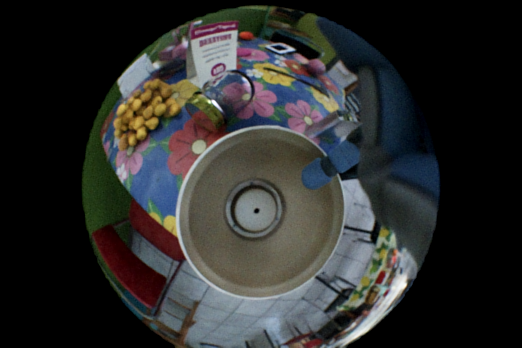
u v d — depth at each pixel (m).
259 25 0.275
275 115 0.214
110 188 0.263
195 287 0.739
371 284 0.405
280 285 0.099
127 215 0.498
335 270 1.202
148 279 0.154
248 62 0.210
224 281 0.084
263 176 0.178
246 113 0.198
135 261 0.167
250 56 0.214
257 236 0.187
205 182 0.109
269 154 0.139
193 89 0.170
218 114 0.128
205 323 0.653
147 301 0.075
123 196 0.421
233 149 0.105
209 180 0.116
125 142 0.099
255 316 0.854
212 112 0.120
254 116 0.202
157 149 0.150
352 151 0.066
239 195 0.174
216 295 0.785
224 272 0.098
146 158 0.142
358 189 1.381
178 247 0.387
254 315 0.853
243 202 0.172
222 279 0.085
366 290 0.399
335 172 0.084
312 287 1.082
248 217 0.173
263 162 0.154
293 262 0.131
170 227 0.151
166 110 0.153
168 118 0.156
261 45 0.235
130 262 0.142
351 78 1.731
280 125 0.215
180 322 0.515
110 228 0.136
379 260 0.486
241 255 0.142
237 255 0.139
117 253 0.108
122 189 0.397
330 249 0.109
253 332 0.799
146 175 0.142
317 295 1.109
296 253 0.141
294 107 0.230
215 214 0.146
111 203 0.285
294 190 0.174
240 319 0.799
